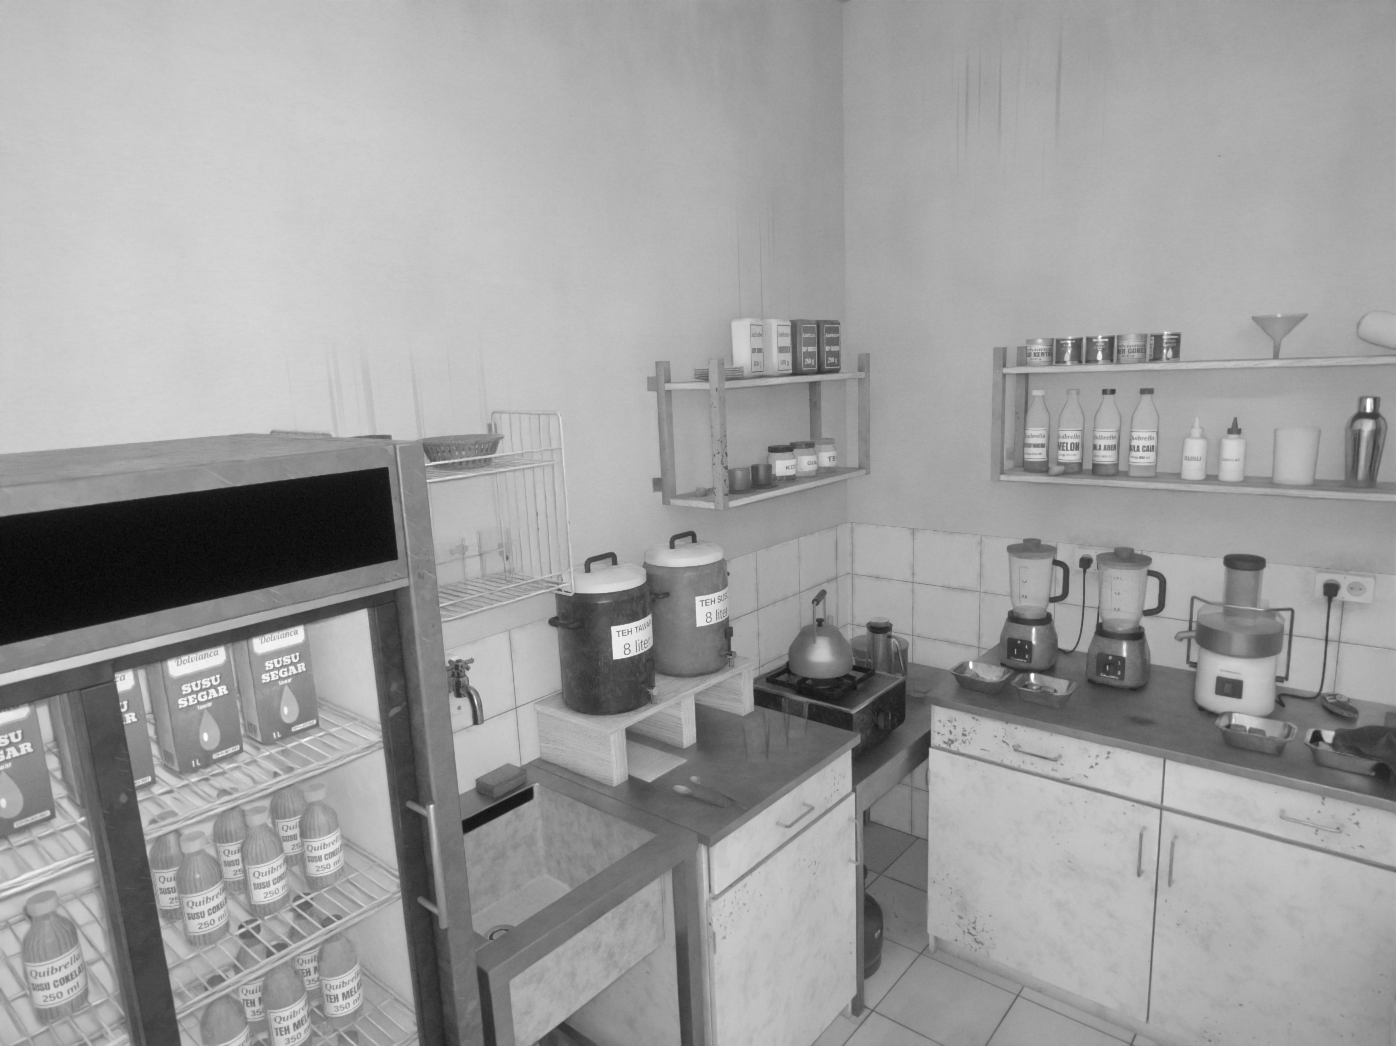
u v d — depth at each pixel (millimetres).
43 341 1343
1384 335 2052
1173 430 2512
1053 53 2543
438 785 1295
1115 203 2507
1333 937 1942
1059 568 2791
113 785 973
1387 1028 1906
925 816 3275
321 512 1118
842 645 2537
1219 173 2334
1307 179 2216
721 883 1857
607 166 2194
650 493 2426
